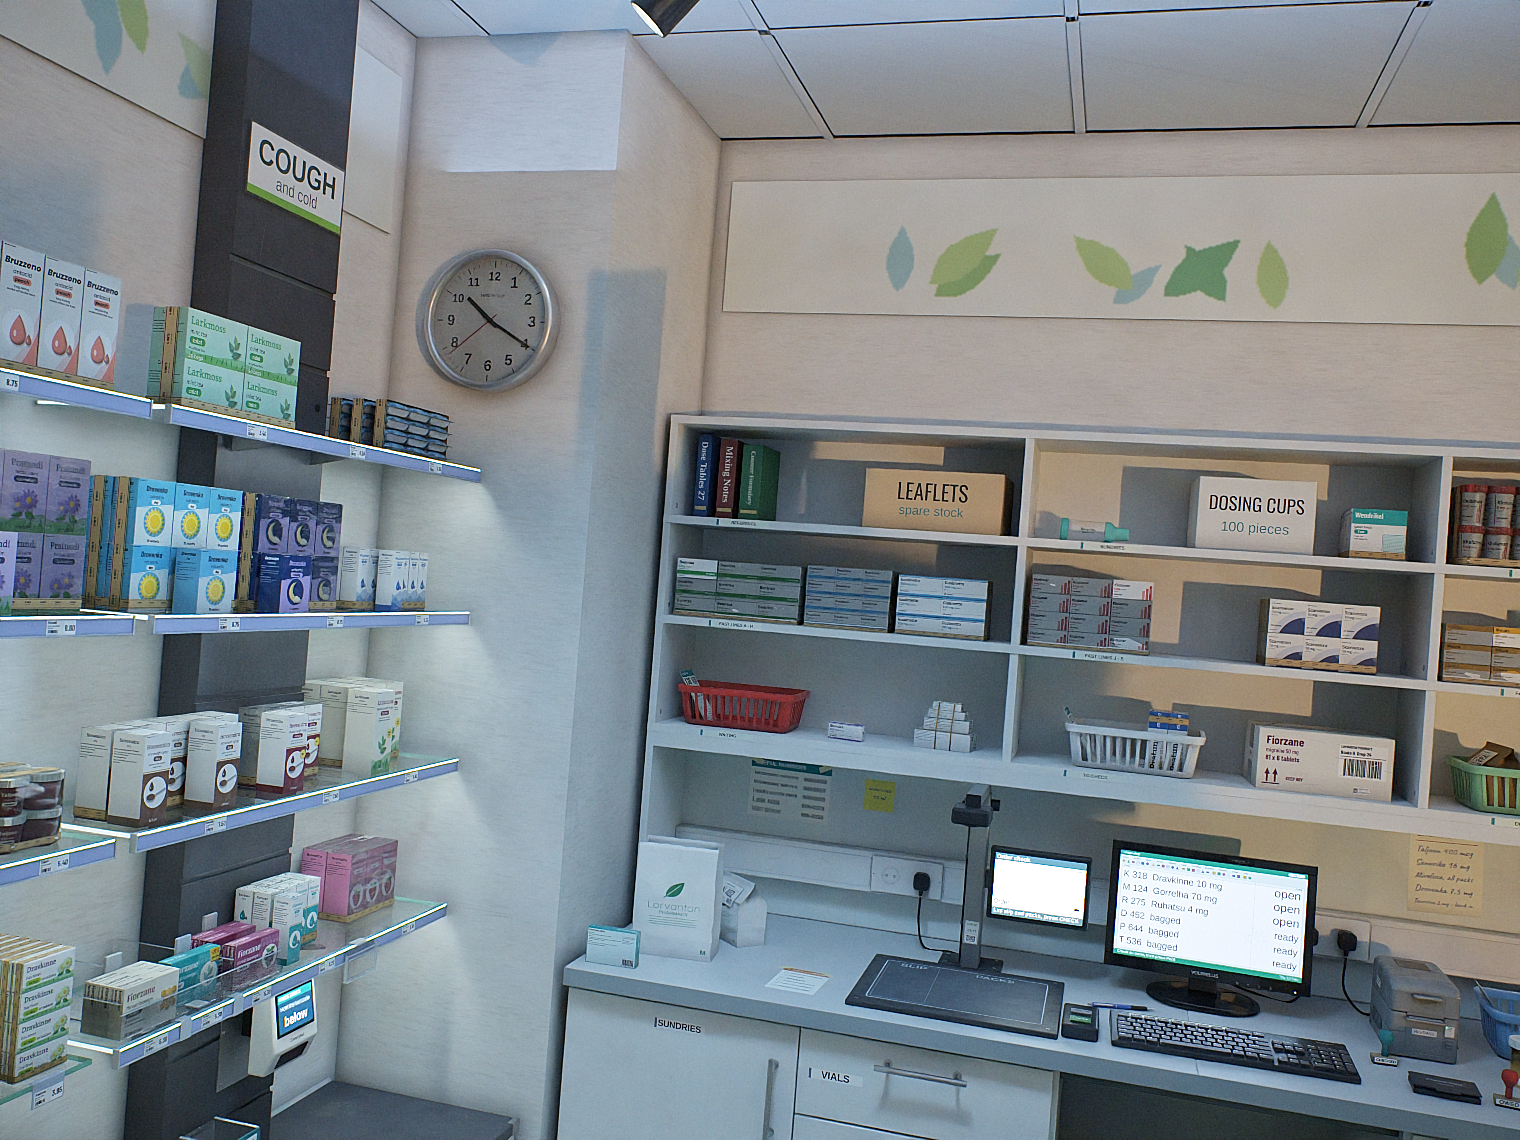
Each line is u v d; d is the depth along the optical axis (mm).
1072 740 2814
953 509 2882
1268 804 2655
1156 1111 2937
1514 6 2287
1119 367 3027
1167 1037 2438
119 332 2042
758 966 2758
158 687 2183
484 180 2747
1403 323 2859
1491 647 2575
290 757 2192
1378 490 2852
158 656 2178
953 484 2884
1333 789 2656
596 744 2788
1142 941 2759
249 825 2319
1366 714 2846
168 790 1999
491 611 2713
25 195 1852
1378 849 2829
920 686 3116
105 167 1991
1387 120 2846
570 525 2669
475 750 2714
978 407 3114
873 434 2964
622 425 2801
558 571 2674
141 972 1911
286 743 2180
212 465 2167
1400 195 2868
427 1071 2722
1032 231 3086
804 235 3240
